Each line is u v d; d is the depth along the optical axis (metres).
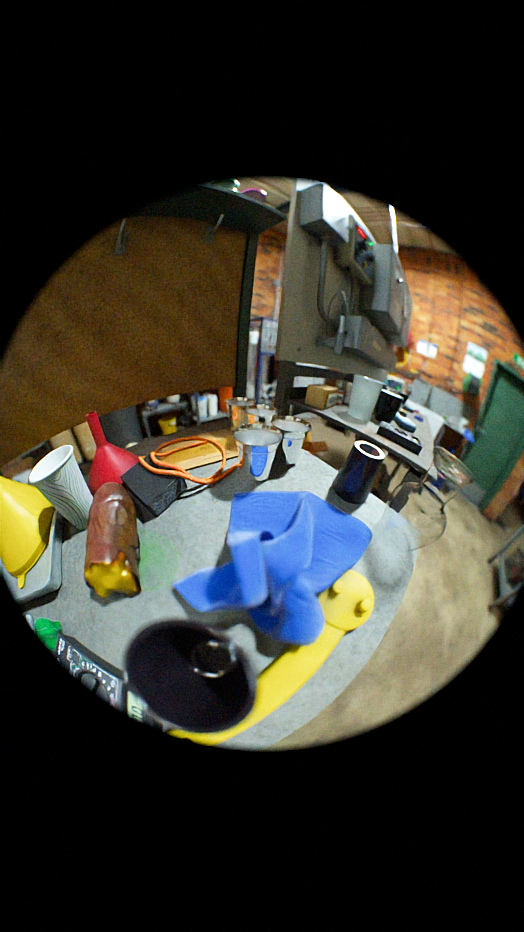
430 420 1.301
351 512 0.233
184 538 0.178
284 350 0.398
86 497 0.146
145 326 0.205
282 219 0.104
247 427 0.270
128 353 0.214
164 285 0.172
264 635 0.103
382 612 0.110
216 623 0.108
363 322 0.383
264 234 1.008
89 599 0.080
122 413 1.262
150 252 0.101
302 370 0.508
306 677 0.061
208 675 0.060
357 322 0.393
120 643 0.060
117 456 0.219
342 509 0.237
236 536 0.163
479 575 0.478
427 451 0.326
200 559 0.161
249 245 0.182
